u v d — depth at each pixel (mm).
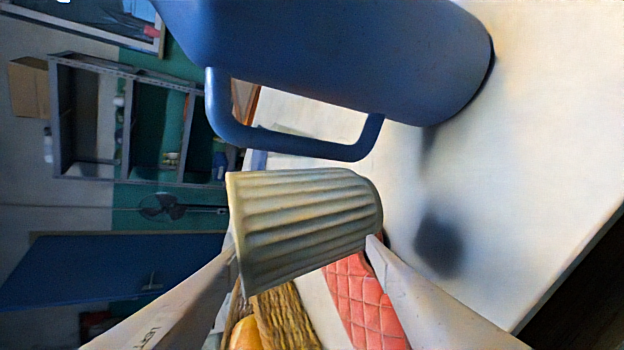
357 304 276
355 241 153
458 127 228
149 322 74
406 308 92
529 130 182
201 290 92
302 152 190
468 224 211
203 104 2414
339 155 205
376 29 154
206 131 2534
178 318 77
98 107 2117
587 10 162
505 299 183
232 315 510
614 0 152
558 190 164
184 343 74
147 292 2200
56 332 2882
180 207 2440
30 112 1743
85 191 2358
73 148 2169
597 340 346
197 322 83
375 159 317
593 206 150
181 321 76
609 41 152
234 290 489
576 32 165
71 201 2351
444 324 75
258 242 126
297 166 514
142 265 2422
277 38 139
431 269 235
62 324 2866
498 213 193
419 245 249
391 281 109
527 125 183
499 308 185
